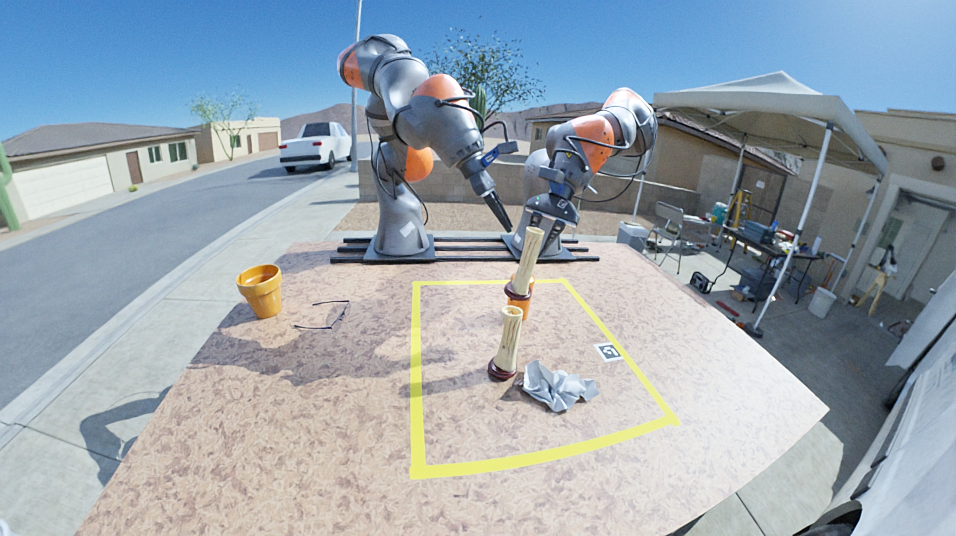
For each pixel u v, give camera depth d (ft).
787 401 1.648
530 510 1.203
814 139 7.162
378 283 3.199
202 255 9.179
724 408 1.717
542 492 1.297
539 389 1.968
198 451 1.120
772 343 6.018
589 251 4.599
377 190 3.515
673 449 1.470
